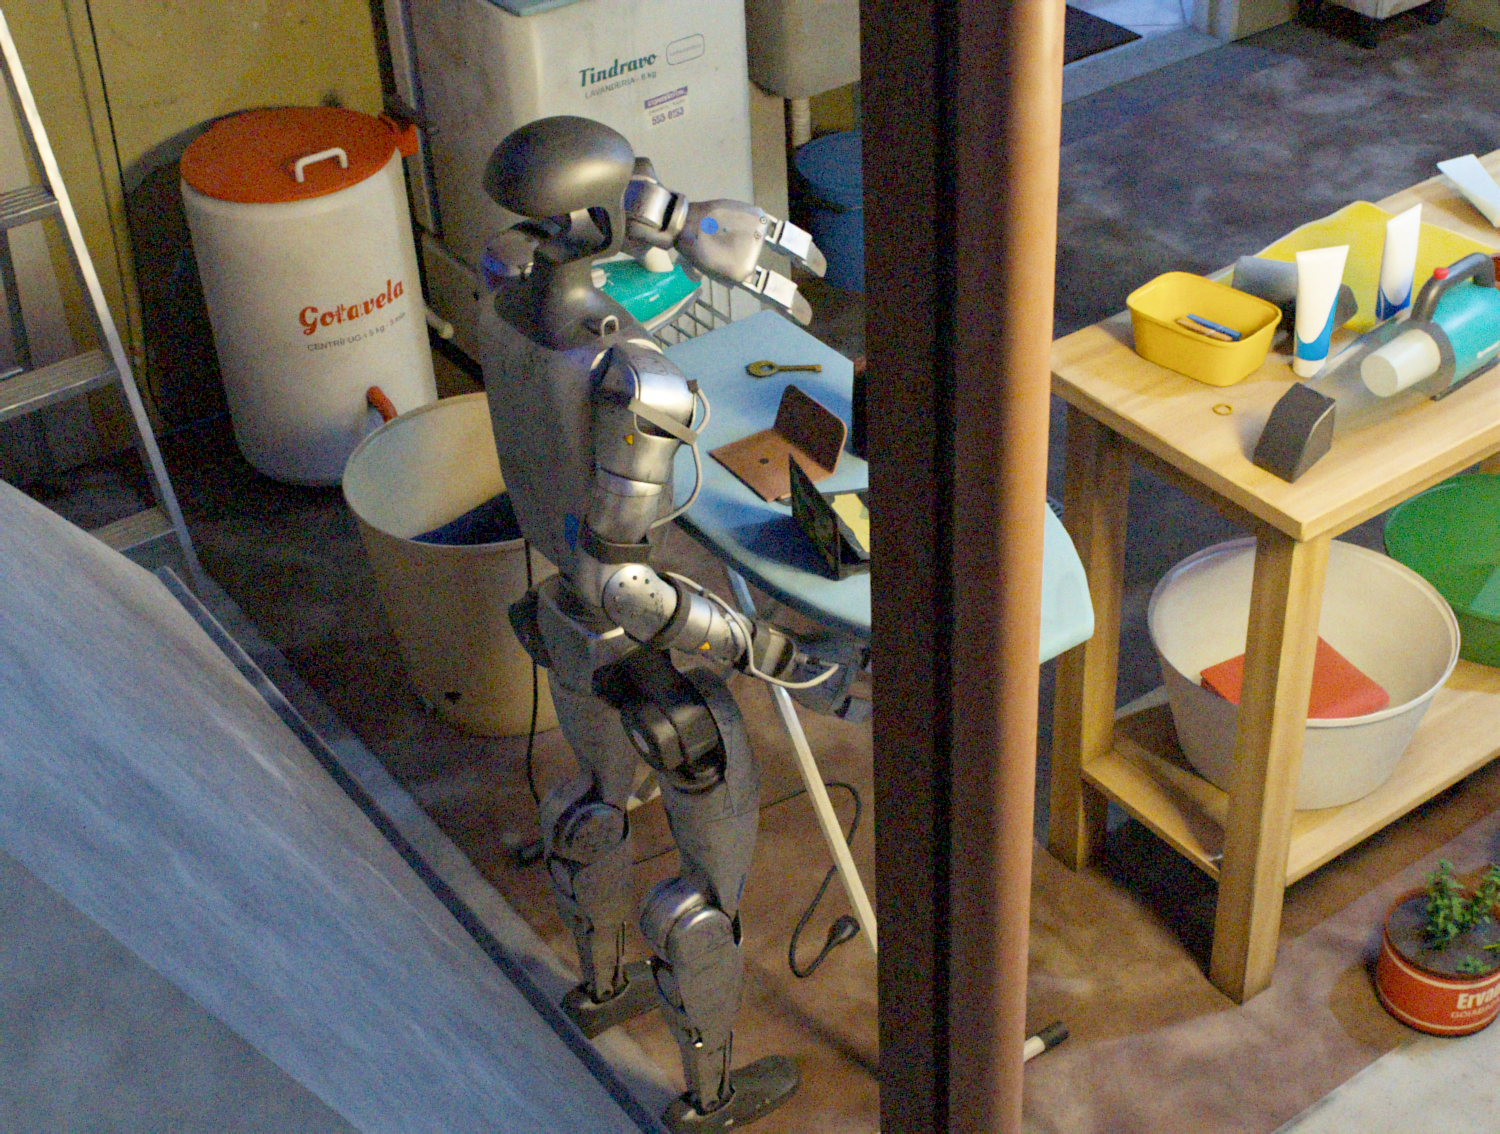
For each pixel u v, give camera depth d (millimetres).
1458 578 3306
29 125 3272
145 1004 492
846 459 2443
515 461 2292
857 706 2370
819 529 2276
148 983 492
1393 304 2647
